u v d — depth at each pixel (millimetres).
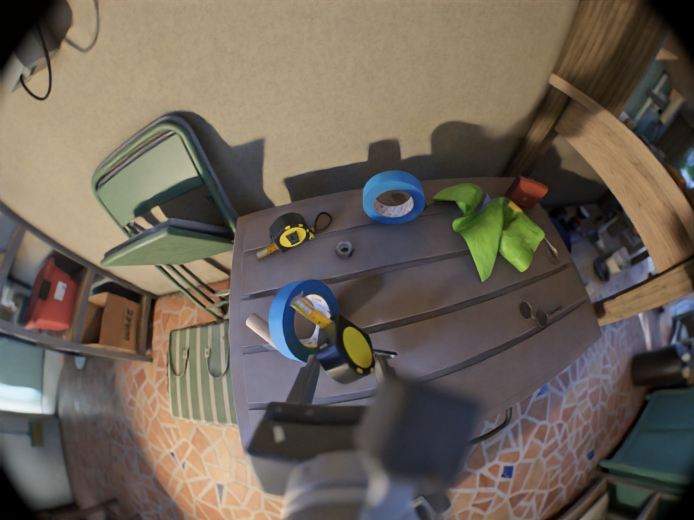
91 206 318
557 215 827
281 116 373
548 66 230
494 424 628
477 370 285
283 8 164
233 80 263
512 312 321
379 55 279
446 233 403
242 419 268
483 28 197
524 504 376
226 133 366
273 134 410
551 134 377
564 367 258
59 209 232
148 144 280
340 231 420
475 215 391
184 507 415
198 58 193
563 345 275
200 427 664
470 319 324
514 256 332
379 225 421
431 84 345
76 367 690
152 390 721
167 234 297
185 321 908
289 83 308
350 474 57
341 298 355
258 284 374
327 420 101
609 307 282
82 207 296
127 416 619
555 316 307
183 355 458
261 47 222
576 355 262
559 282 335
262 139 413
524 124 431
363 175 598
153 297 933
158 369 781
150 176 322
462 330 317
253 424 263
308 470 62
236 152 421
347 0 169
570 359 261
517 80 299
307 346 274
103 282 664
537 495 379
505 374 274
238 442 649
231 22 158
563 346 274
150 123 250
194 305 947
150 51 129
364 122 432
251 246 414
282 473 69
